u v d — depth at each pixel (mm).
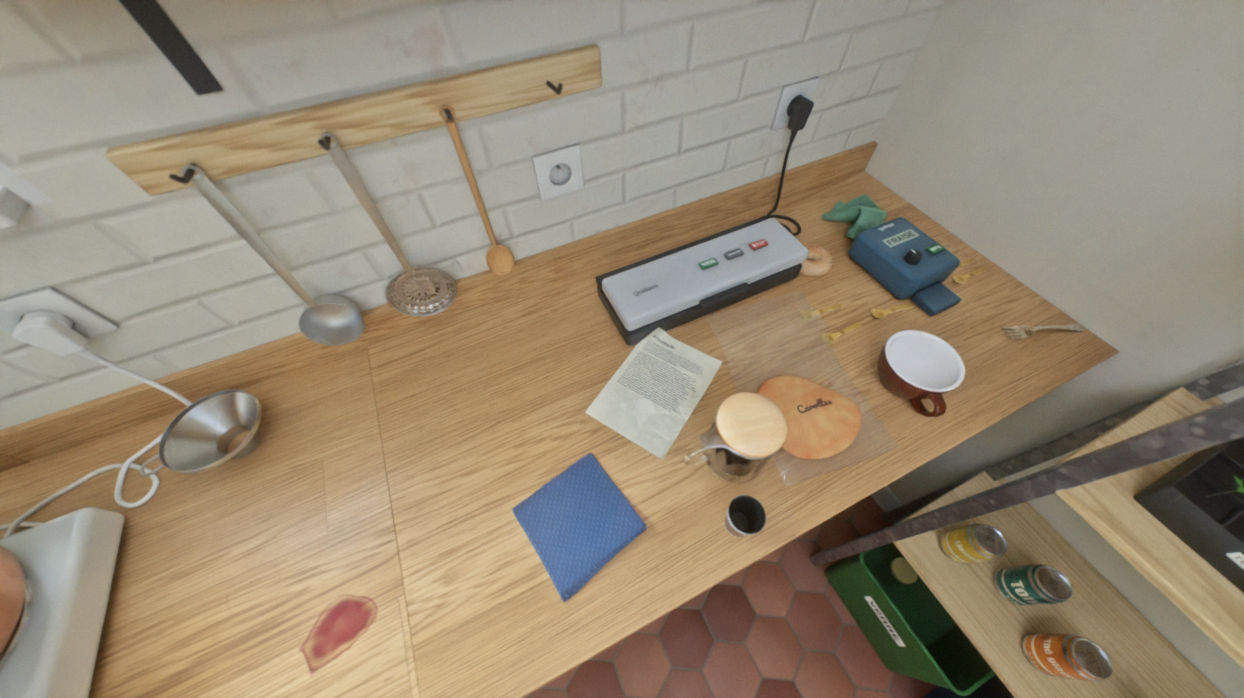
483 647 508
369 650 509
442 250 701
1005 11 699
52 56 380
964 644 1122
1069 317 767
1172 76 573
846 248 881
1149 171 621
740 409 513
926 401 679
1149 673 792
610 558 556
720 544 566
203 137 450
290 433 671
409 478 626
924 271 750
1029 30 681
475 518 591
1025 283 814
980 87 765
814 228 918
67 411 624
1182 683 784
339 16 438
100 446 666
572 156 665
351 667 500
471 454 645
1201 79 553
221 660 507
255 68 440
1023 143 739
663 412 677
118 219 486
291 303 656
